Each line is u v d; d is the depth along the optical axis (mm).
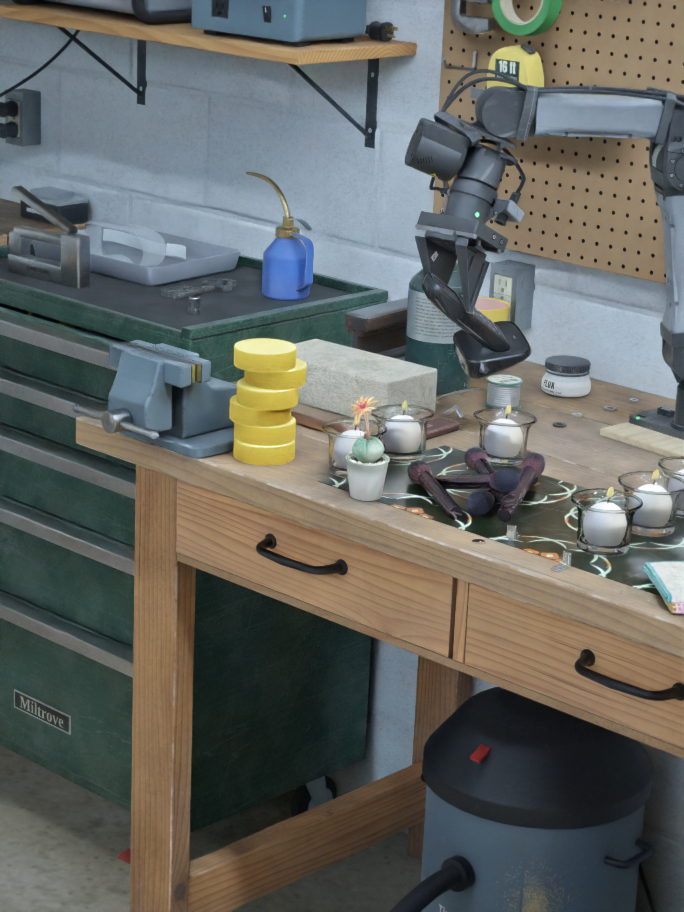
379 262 3508
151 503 2954
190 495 2888
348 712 3654
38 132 4043
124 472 3288
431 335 3083
